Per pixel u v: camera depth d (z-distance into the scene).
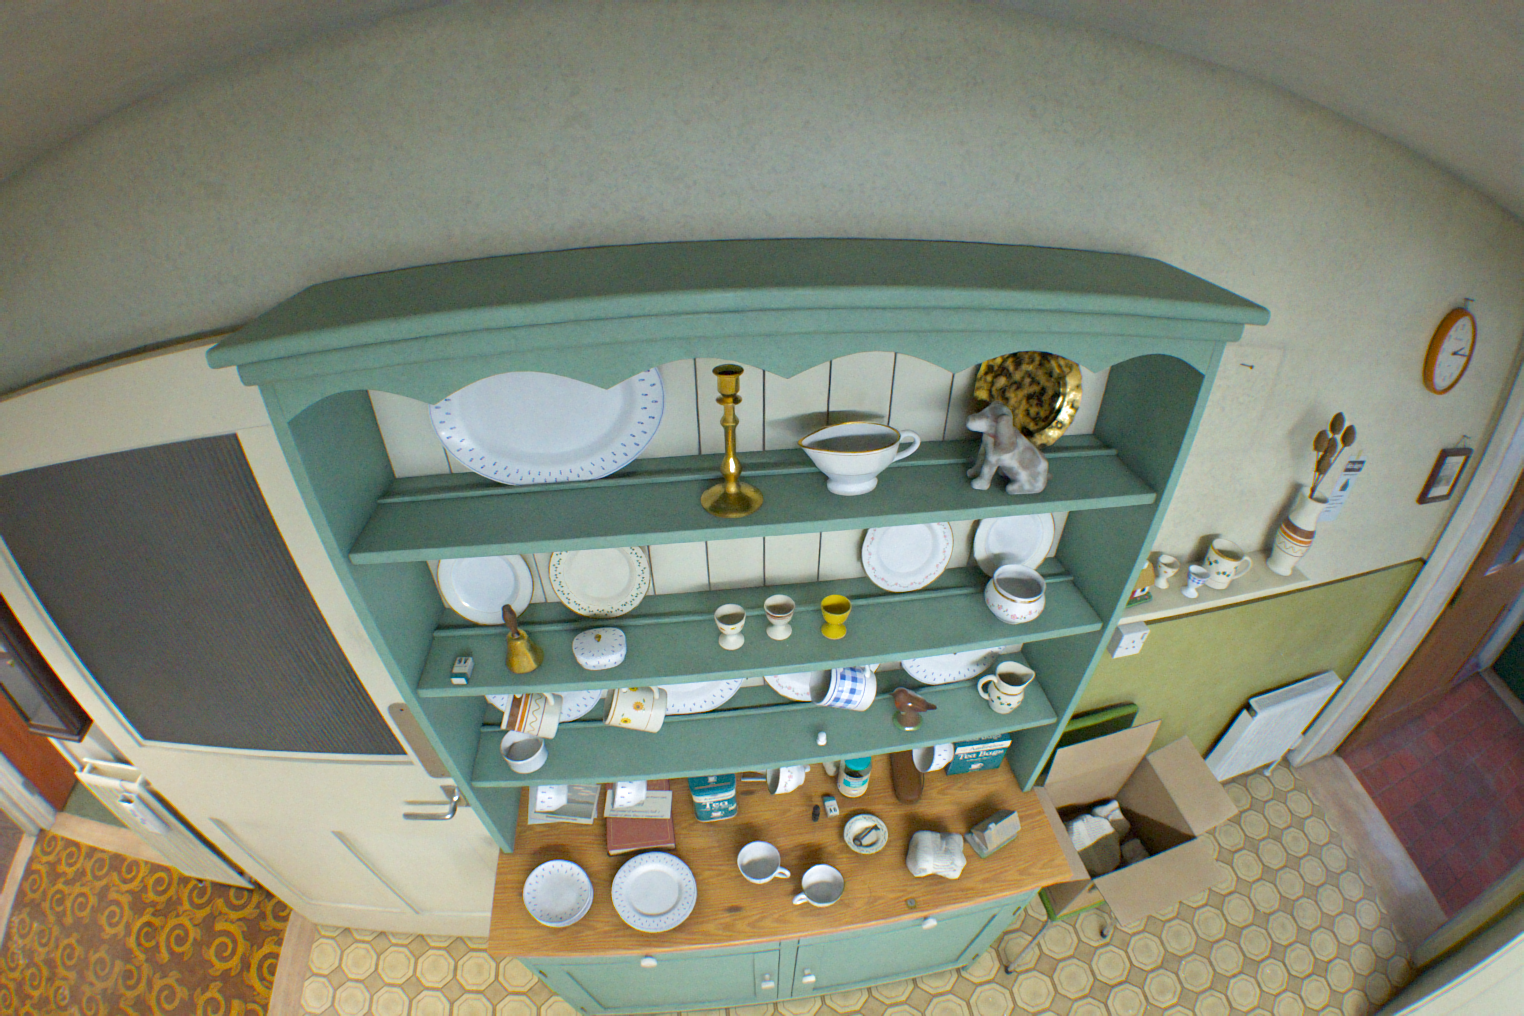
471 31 0.597
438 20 0.580
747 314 0.613
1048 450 0.980
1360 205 0.857
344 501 0.734
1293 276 0.935
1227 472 1.189
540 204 0.739
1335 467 1.248
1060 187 0.813
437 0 0.538
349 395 0.755
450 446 0.826
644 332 0.607
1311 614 1.615
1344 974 1.374
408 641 0.888
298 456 0.631
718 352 0.649
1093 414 1.013
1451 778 1.921
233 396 0.650
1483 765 1.916
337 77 0.588
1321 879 1.722
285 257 0.701
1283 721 1.846
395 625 0.851
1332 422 1.040
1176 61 0.707
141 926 1.384
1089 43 0.692
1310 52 0.466
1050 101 0.739
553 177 0.723
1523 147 0.360
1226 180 0.822
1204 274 0.917
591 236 0.775
